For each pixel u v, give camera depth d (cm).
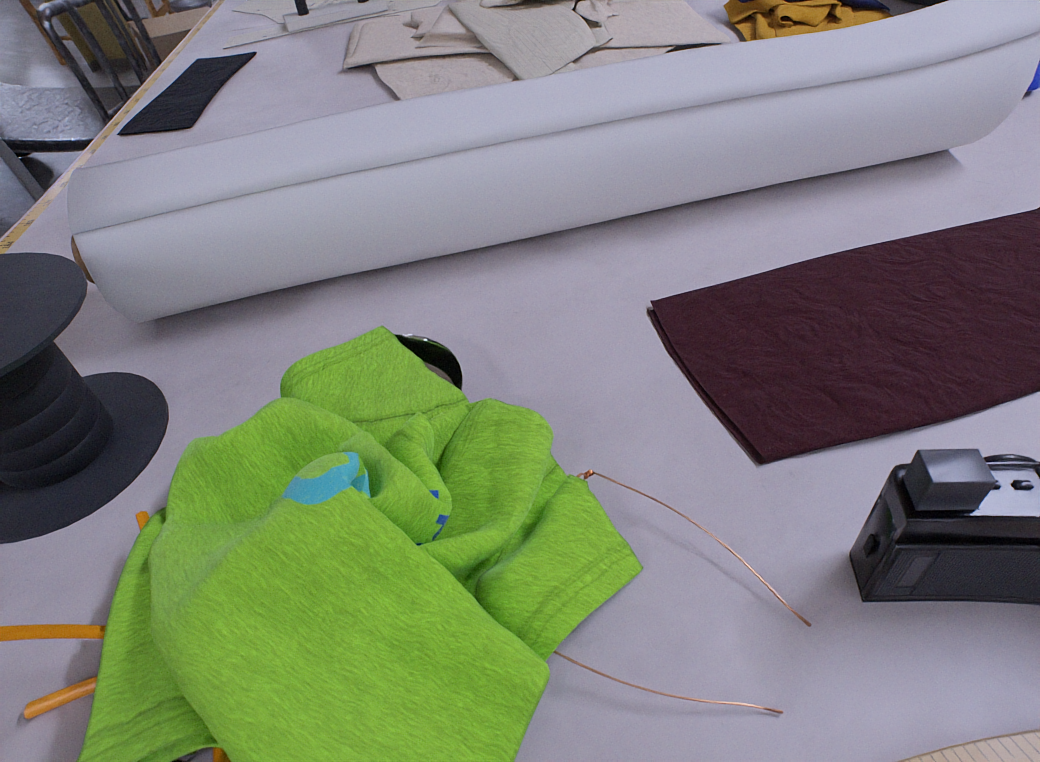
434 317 53.9
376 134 50.5
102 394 50.2
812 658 31.6
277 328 54.7
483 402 39.1
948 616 32.3
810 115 55.1
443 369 47.2
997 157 64.7
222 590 27.9
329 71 101.9
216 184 48.7
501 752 28.4
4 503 43.0
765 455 40.0
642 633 33.4
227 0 148.1
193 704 25.9
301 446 37.9
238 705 25.3
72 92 305.0
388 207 51.2
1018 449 39.2
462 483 36.9
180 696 27.8
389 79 93.5
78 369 53.4
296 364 44.5
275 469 37.6
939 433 40.6
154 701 28.3
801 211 60.4
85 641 35.7
